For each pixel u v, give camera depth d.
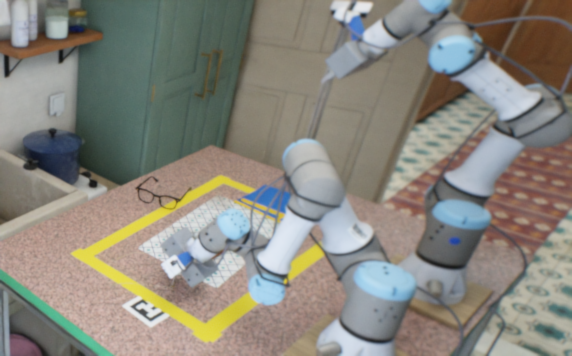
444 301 1.298
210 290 1.345
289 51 2.462
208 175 1.856
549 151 4.158
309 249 1.500
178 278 1.382
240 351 1.178
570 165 3.974
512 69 5.289
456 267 1.274
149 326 1.234
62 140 2.151
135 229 1.568
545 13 5.044
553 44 5.074
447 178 1.330
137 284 1.358
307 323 1.257
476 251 1.509
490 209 3.481
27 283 1.354
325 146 2.535
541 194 3.639
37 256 1.450
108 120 2.335
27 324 2.304
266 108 2.618
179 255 1.251
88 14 2.220
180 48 2.129
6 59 2.084
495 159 1.262
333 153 2.528
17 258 1.441
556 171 3.899
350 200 1.725
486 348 2.508
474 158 1.290
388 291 1.014
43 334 2.235
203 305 1.298
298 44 2.438
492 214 3.433
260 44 2.521
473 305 1.304
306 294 1.342
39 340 2.276
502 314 2.697
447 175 1.337
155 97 2.141
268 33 2.485
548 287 2.876
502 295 1.283
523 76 5.257
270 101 2.595
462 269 1.281
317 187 0.977
